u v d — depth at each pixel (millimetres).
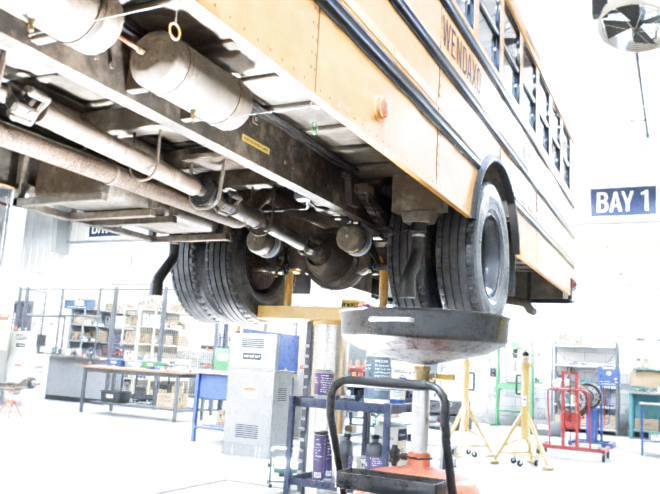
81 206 4302
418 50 3520
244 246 5388
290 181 3934
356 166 4475
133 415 12422
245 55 2992
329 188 4368
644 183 15046
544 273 6542
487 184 4808
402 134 3290
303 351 10254
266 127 3720
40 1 2093
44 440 8286
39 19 2152
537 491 6623
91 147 3187
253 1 2157
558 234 7340
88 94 3549
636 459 9931
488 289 5014
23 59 2728
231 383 8149
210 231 4900
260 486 6045
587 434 11529
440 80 3835
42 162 4194
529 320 15580
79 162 3343
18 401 12938
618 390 14500
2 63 2646
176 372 11501
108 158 3847
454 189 4014
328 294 17882
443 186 3828
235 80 2964
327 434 3397
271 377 7931
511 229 5437
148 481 5973
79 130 3072
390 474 2059
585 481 7465
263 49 2204
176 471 6581
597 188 15445
